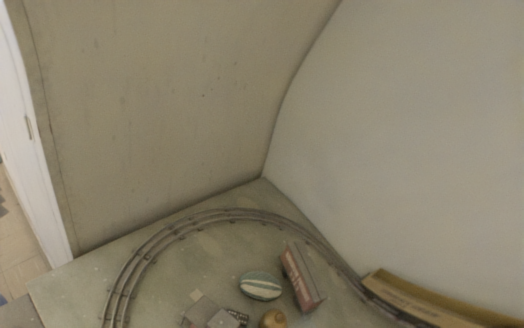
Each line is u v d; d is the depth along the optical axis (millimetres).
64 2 233
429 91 389
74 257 627
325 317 494
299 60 458
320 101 468
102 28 263
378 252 496
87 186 489
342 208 529
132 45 295
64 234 572
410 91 397
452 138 390
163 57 328
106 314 529
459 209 409
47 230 894
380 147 429
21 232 1592
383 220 466
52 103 326
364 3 410
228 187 726
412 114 400
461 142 387
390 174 433
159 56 325
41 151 395
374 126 426
